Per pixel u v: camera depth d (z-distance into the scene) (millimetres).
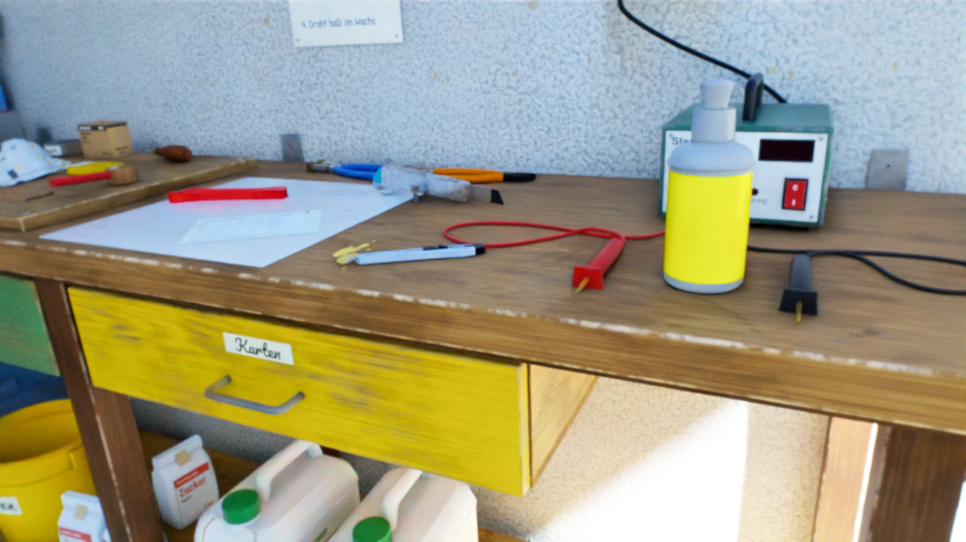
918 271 558
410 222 772
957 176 786
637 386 1052
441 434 626
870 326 464
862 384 423
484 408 595
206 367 741
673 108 896
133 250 715
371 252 672
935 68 762
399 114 1076
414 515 925
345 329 635
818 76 813
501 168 1031
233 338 706
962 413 403
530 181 950
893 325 464
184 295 672
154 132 1323
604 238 682
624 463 1108
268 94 1174
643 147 929
